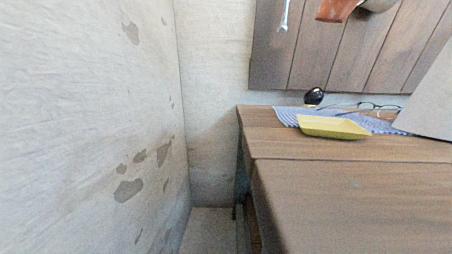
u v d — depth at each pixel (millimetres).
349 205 89
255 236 589
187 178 764
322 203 90
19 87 141
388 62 522
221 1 475
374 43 496
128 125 296
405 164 142
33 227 156
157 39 392
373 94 608
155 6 373
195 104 624
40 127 158
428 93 223
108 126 247
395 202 93
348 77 544
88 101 210
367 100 619
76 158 197
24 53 143
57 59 171
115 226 274
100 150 234
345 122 255
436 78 217
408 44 498
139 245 356
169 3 449
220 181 819
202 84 589
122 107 277
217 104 625
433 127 216
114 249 274
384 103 625
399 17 465
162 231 487
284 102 622
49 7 161
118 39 260
